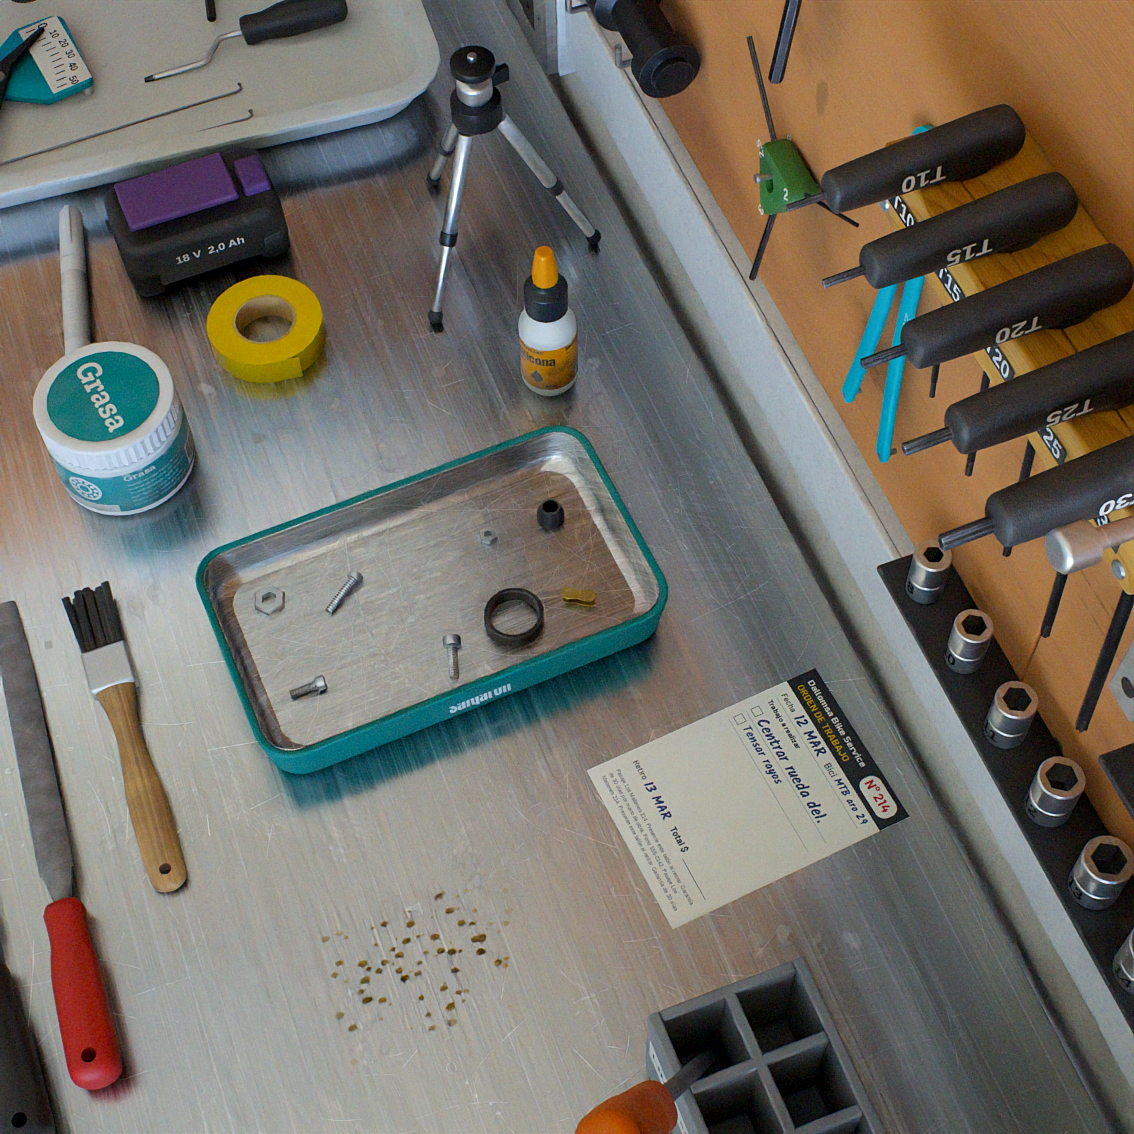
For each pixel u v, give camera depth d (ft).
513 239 4.077
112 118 4.285
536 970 3.180
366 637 3.491
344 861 3.295
